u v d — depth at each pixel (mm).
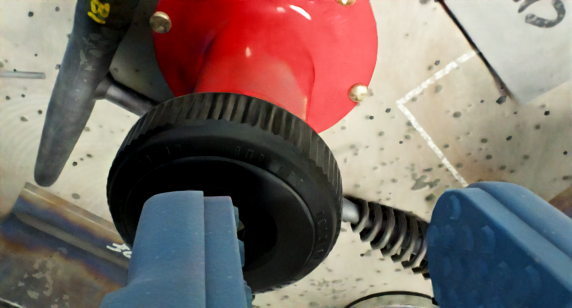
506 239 56
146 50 235
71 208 296
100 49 215
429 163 260
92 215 301
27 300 272
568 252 51
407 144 254
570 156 250
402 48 223
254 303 342
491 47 213
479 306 61
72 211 295
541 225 56
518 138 246
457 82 231
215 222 56
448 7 205
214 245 51
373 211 277
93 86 229
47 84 251
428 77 231
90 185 289
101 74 227
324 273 317
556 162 253
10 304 267
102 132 266
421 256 263
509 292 56
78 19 208
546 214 59
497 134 246
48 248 297
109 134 266
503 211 61
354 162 263
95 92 230
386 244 279
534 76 220
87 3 201
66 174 286
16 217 298
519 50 213
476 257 62
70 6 225
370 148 257
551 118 238
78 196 295
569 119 238
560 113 236
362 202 264
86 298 291
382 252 271
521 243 54
